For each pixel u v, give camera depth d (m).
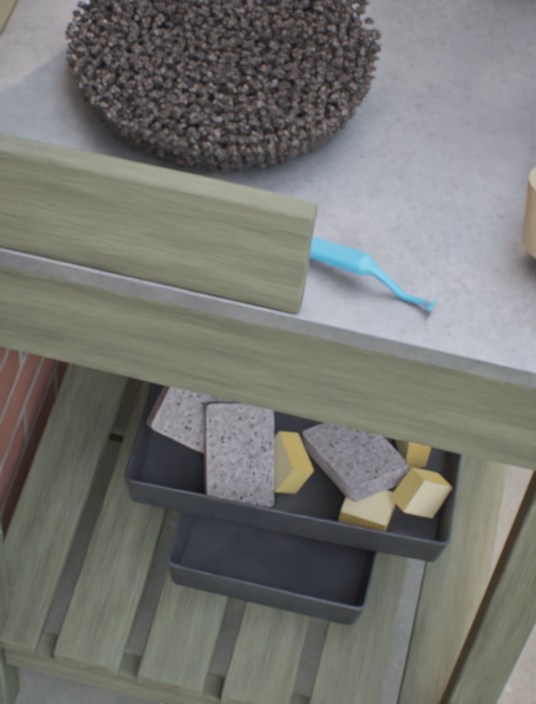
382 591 1.735
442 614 1.724
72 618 1.684
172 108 1.165
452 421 1.200
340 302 1.116
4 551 1.589
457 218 1.172
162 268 1.098
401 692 1.666
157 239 1.075
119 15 1.214
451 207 1.178
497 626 1.406
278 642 1.688
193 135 1.145
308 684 1.880
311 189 1.176
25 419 1.829
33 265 1.124
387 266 1.139
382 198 1.177
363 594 1.689
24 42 1.244
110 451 2.048
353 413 1.219
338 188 1.179
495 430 1.197
